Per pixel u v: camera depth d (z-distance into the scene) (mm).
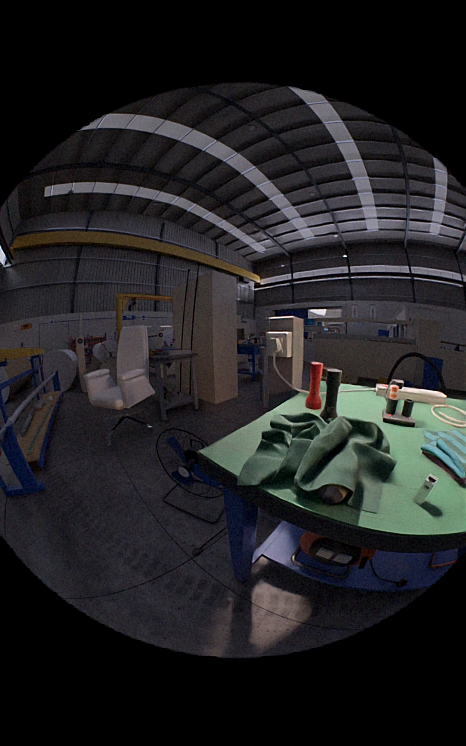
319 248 13962
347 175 4372
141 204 7446
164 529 652
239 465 223
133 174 4269
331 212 7945
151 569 373
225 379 2713
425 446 157
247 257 17877
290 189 7040
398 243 8650
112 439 1477
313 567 322
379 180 3530
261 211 9826
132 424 1860
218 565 467
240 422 2032
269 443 261
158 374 1907
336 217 8811
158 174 4718
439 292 7256
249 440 288
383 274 10368
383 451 194
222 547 577
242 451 257
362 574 210
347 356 3872
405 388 413
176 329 3068
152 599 197
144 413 2054
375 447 210
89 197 4339
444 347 3598
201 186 6926
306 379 4095
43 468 722
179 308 2924
